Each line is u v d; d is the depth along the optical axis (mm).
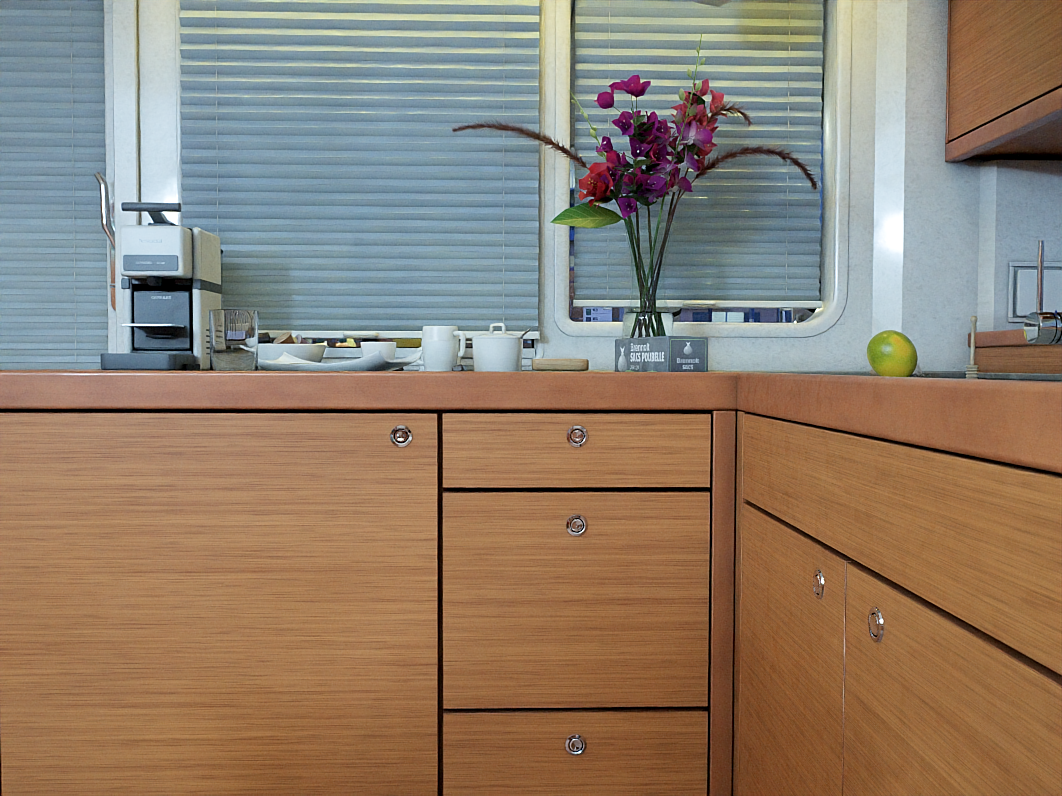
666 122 1738
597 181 1646
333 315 1860
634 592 1321
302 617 1307
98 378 1286
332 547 1305
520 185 1865
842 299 1913
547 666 1320
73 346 2001
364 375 1298
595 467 1312
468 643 1316
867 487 843
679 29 1917
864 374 1916
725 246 1937
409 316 1866
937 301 1894
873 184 1910
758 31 1923
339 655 1311
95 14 1977
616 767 1329
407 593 1310
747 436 1258
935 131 1882
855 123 1904
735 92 1927
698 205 1937
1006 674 609
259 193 1853
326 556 1305
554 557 1315
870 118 1905
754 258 1940
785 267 1947
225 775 1312
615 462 1313
